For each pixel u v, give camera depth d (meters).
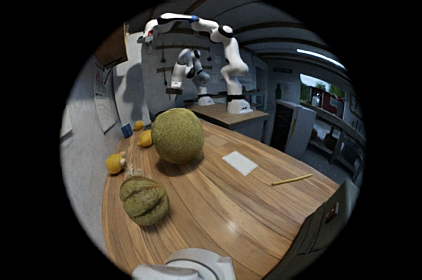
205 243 0.104
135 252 0.056
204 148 0.336
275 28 0.548
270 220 0.121
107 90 0.312
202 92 1.029
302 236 0.054
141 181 0.119
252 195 0.175
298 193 0.147
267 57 2.549
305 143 0.957
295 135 0.911
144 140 0.337
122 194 0.089
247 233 0.112
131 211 0.082
